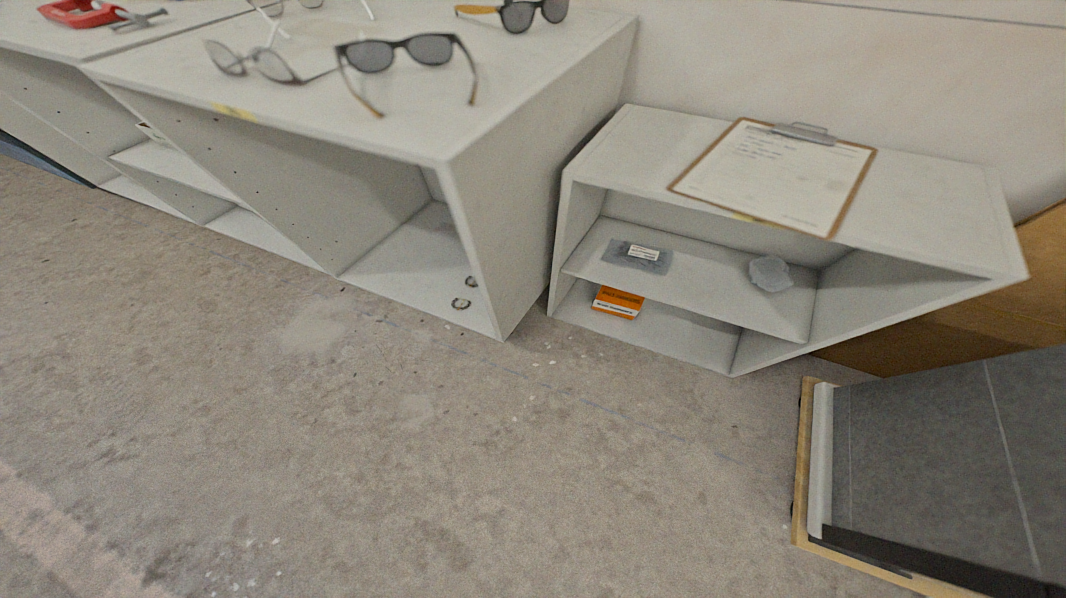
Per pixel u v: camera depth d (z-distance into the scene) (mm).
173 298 1232
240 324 1166
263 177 752
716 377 1046
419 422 971
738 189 519
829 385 864
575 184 597
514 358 1087
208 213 1225
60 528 829
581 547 802
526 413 985
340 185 929
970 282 468
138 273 1302
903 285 578
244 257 1348
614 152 585
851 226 475
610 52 558
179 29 552
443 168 356
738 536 813
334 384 1039
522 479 886
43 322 1175
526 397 1013
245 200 744
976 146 570
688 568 779
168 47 520
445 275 1093
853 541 614
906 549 532
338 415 985
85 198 1567
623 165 563
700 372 1056
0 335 1146
